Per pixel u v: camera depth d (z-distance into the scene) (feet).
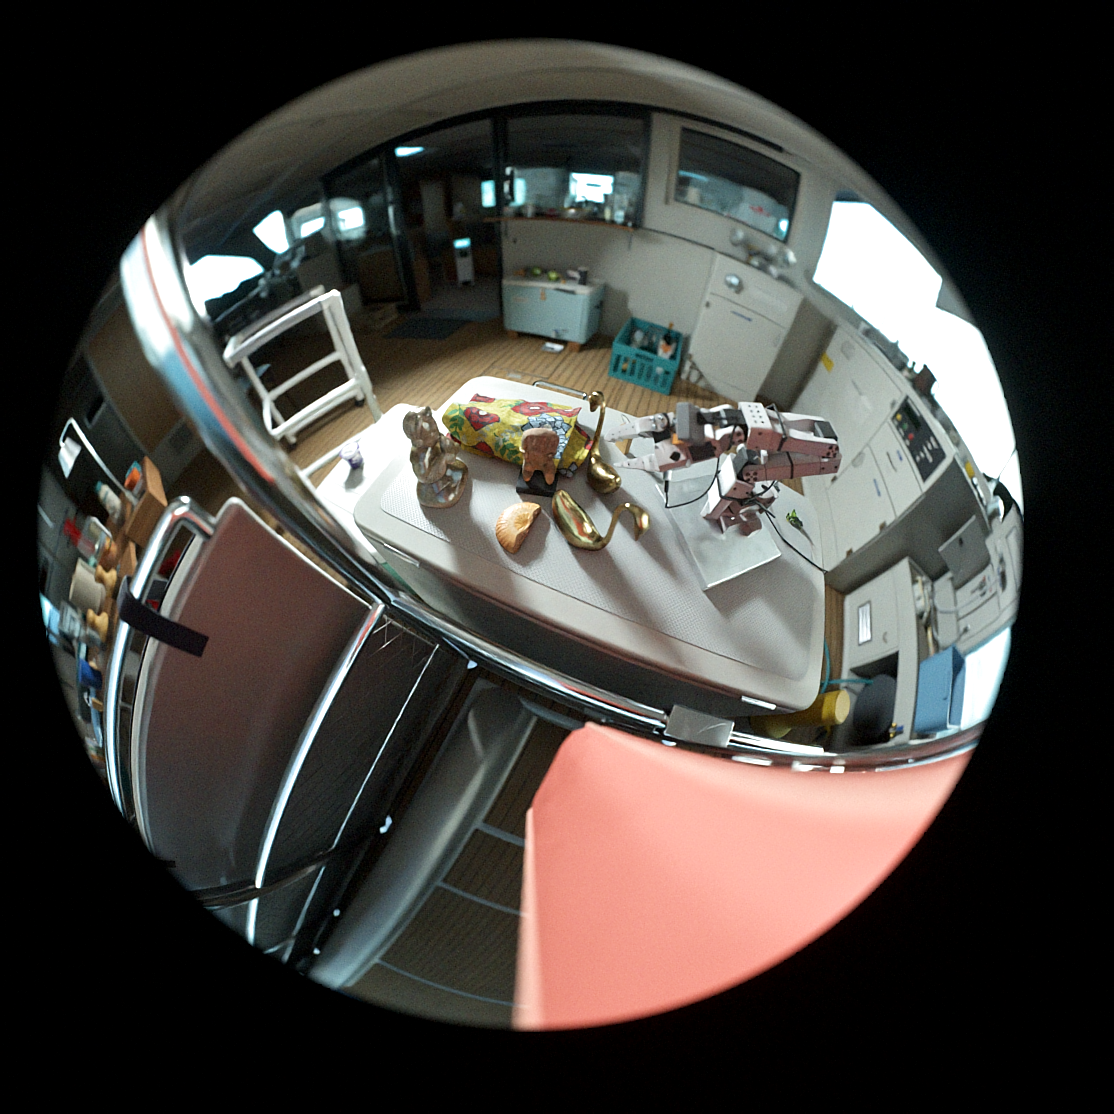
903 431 1.613
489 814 2.718
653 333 6.091
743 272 3.146
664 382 5.535
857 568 2.694
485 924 2.292
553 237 4.881
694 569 1.298
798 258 2.571
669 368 4.825
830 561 3.108
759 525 1.317
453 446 1.303
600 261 5.056
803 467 0.852
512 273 6.089
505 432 1.546
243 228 3.572
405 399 5.251
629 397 5.234
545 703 2.792
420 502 1.483
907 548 1.831
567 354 6.041
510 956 1.646
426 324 7.241
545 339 6.445
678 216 3.331
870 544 2.306
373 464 2.805
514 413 1.713
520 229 4.900
